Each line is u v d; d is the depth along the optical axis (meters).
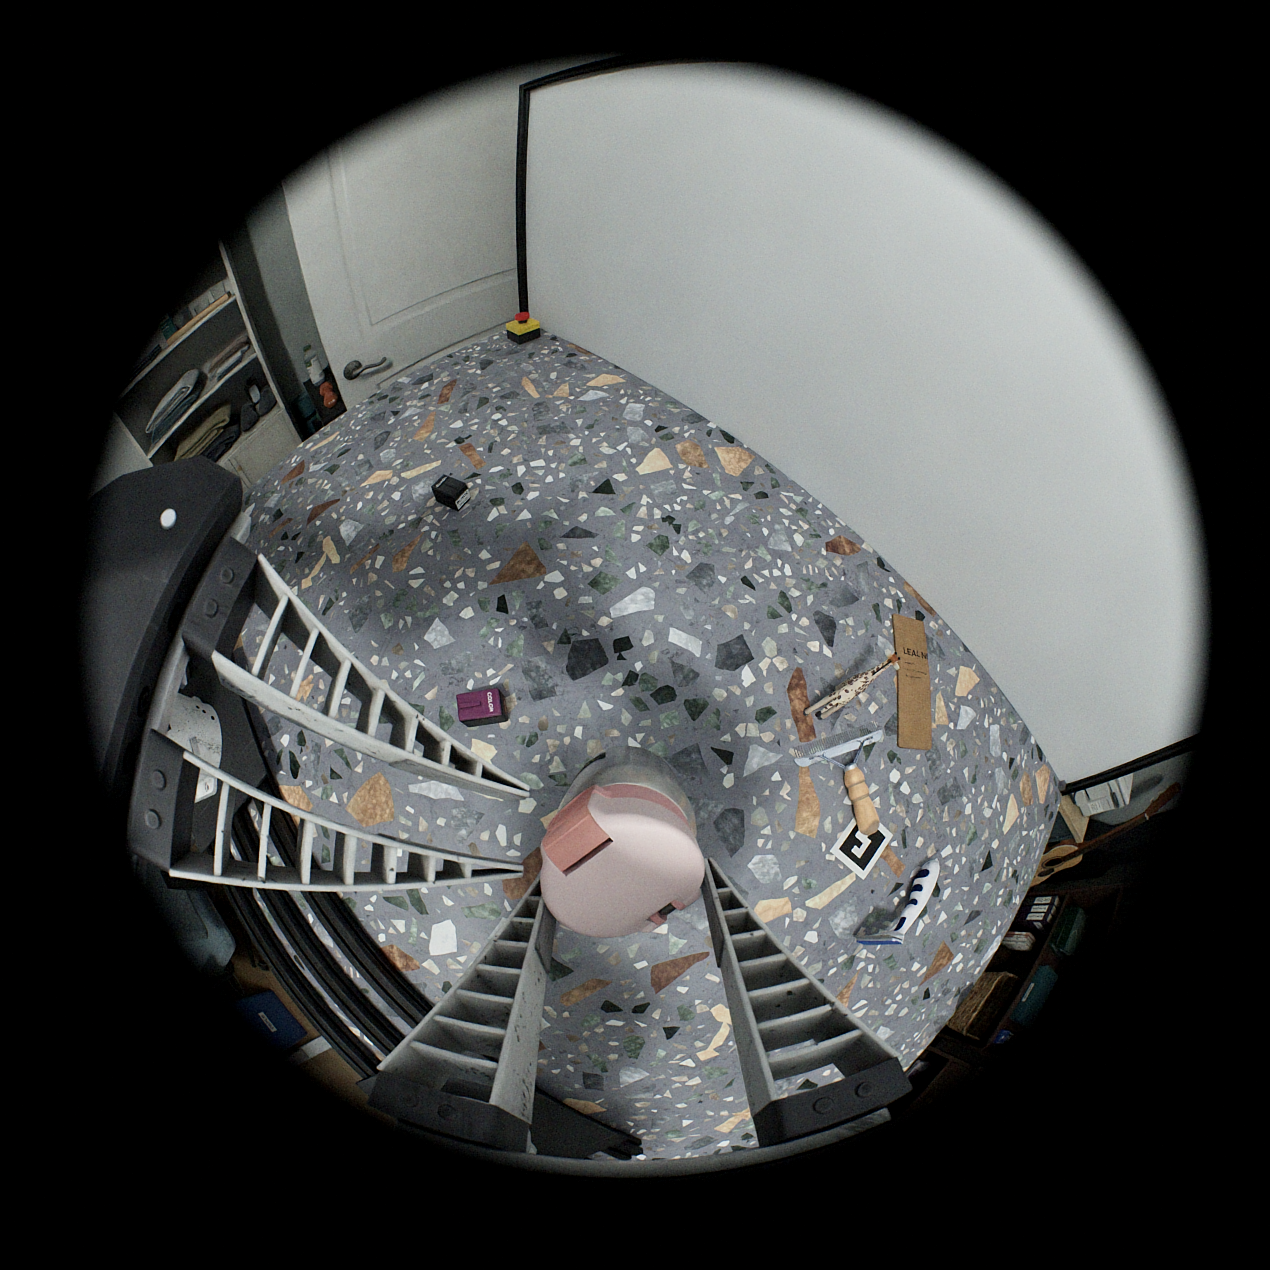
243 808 0.367
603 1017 0.341
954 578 0.580
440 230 0.677
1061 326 0.178
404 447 0.710
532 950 0.094
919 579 0.647
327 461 0.688
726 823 0.477
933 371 0.396
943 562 0.583
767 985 0.087
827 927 0.412
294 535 0.599
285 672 0.488
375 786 0.445
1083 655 0.389
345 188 0.333
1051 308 0.174
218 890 0.763
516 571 0.604
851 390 0.527
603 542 0.640
